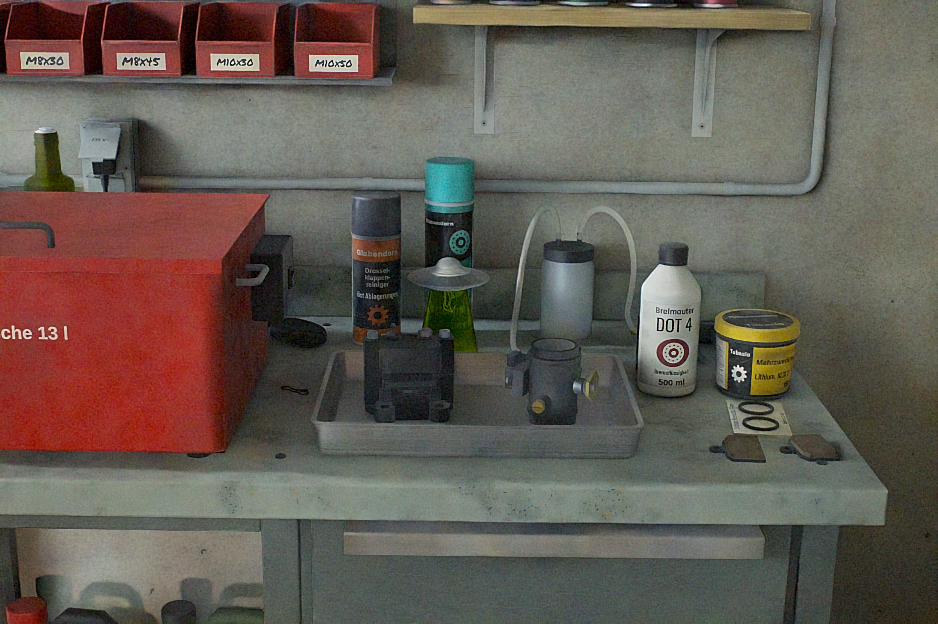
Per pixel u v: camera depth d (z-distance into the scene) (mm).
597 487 1344
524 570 1402
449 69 1845
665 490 1344
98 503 1349
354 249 1764
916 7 1820
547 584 1407
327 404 1506
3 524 1416
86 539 2034
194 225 1463
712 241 1908
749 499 1346
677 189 1869
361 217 1742
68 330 1343
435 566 1401
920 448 1990
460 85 1851
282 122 1865
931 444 1989
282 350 1766
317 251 1914
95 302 1335
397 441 1402
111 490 1346
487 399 1582
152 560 2043
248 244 1505
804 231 1903
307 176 1885
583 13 1631
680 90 1851
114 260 1316
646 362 1605
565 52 1838
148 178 1869
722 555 1360
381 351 1492
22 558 2043
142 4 1804
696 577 1404
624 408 1509
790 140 1869
